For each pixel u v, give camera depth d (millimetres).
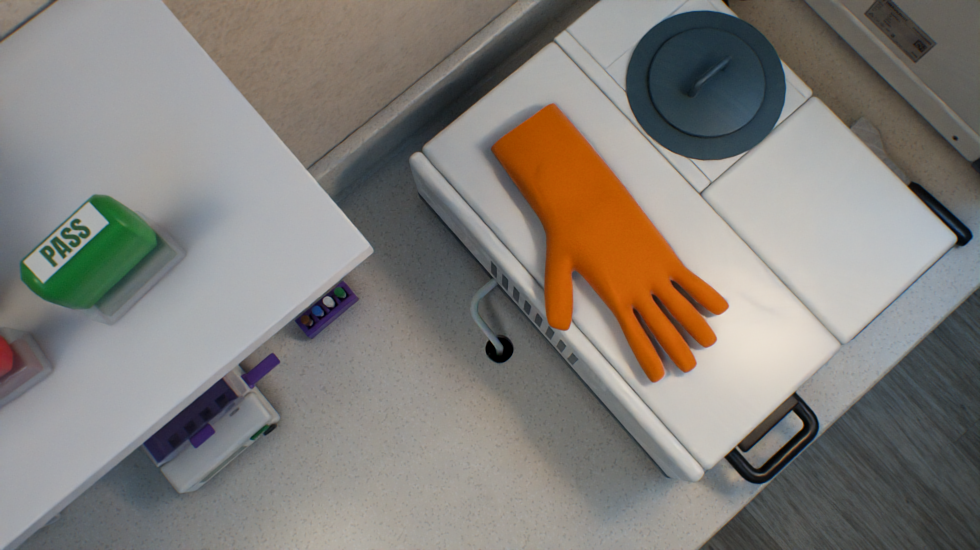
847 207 970
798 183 976
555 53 1010
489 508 1075
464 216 973
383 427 1095
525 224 970
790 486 1947
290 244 526
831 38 1192
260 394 1083
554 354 1111
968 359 1998
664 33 1010
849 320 945
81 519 1077
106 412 508
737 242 963
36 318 519
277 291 521
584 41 1013
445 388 1104
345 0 813
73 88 548
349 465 1087
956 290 1122
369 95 1019
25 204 533
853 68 1183
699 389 932
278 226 529
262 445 1093
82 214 444
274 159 537
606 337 944
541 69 1006
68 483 500
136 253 476
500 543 1066
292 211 530
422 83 1079
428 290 1129
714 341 926
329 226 528
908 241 962
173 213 531
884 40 1103
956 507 1934
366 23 876
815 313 950
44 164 538
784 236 964
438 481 1082
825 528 1928
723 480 1078
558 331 951
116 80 548
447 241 1142
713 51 997
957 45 1007
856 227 965
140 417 507
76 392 510
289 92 878
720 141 983
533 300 955
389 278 1133
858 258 958
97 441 504
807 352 939
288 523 1074
